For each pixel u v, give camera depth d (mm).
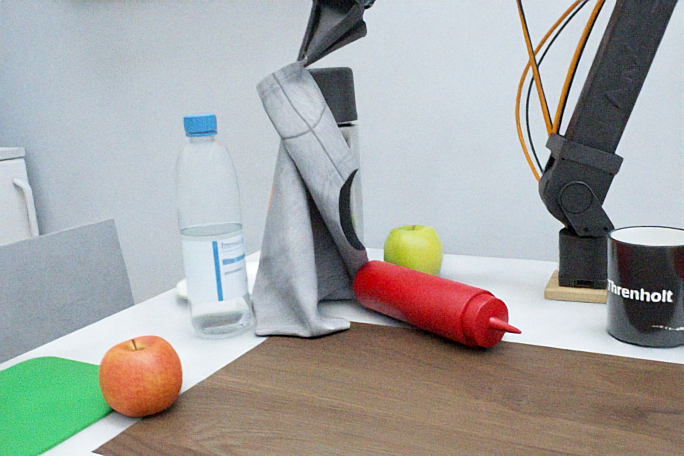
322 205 685
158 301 819
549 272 844
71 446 496
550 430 479
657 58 1154
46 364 641
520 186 1312
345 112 818
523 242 1335
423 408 520
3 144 1978
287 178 681
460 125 1338
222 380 590
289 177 680
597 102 691
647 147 1193
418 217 1426
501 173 1323
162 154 1709
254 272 888
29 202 1846
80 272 983
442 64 1326
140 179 1763
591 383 545
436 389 550
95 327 742
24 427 522
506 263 892
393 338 661
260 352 645
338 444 477
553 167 715
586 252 726
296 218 677
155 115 1689
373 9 1365
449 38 1308
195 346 672
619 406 506
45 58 1818
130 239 1831
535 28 1232
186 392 571
